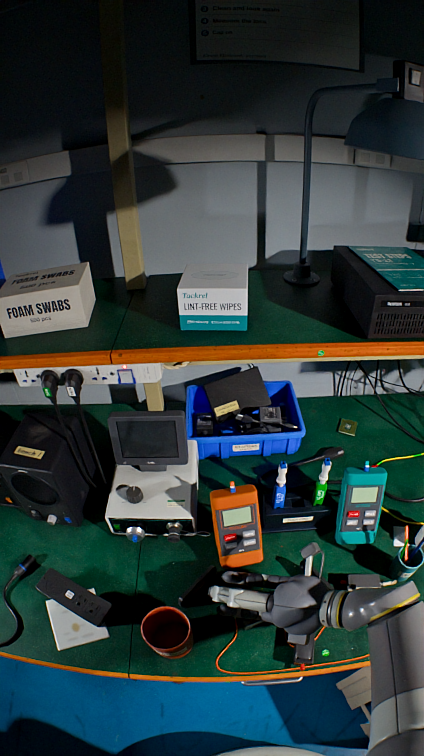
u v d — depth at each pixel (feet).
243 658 1.810
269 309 2.357
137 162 2.415
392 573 2.117
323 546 2.388
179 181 2.567
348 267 2.252
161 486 2.518
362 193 2.611
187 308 2.102
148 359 2.038
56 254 2.862
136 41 1.905
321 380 3.690
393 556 2.267
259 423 3.033
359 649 1.786
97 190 2.574
